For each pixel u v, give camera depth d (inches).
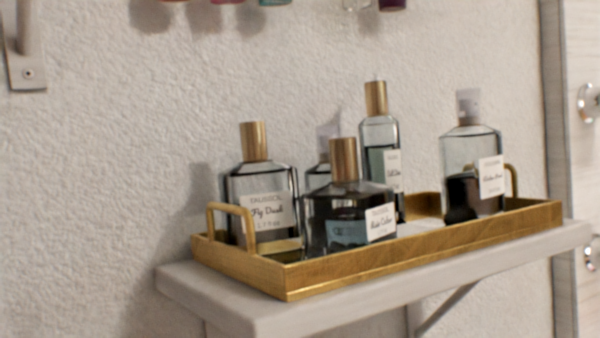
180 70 17.88
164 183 17.70
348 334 21.98
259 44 19.41
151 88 17.38
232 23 18.82
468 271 15.18
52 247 15.95
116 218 16.92
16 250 15.45
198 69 18.21
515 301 27.72
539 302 28.81
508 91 26.91
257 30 19.35
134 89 17.09
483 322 26.43
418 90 23.64
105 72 16.61
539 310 28.83
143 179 17.33
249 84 19.25
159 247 17.68
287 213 16.47
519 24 27.21
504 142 26.87
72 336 16.33
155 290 17.65
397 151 19.64
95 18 16.40
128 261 17.15
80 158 16.30
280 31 19.86
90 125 16.42
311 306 12.38
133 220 17.20
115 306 16.98
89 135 16.41
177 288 15.63
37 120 15.64
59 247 16.06
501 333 27.19
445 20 24.40
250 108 19.30
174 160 17.86
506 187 27.06
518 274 27.78
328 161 18.33
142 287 17.42
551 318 29.44
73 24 16.08
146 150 17.35
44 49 15.68
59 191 16.01
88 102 16.37
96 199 16.58
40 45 15.41
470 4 25.25
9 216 15.33
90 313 16.59
